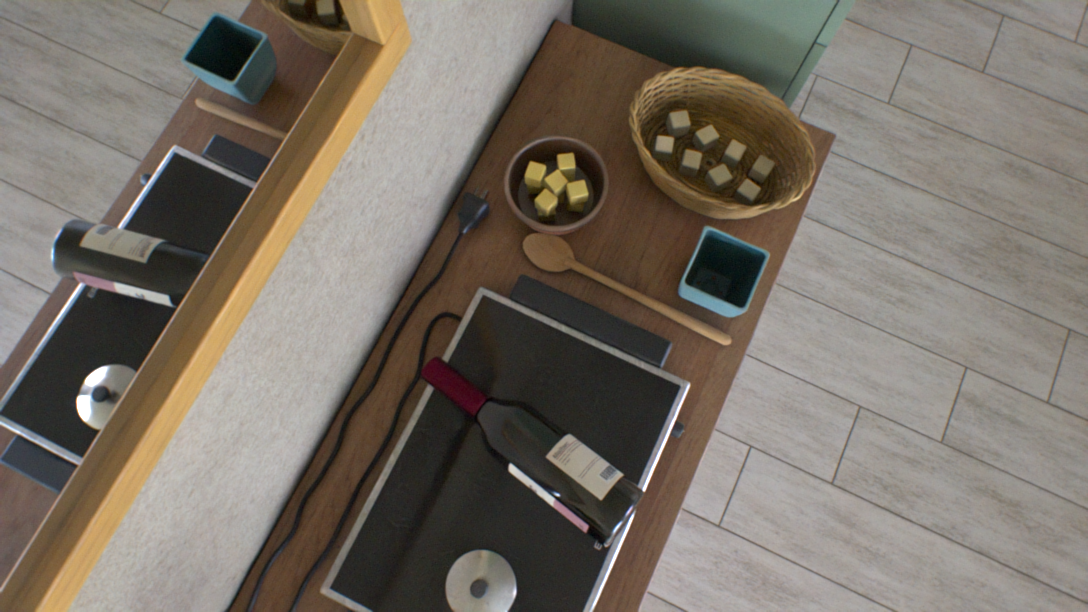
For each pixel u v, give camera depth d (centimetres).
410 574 83.5
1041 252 182.7
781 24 97.6
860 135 191.2
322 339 78.0
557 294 92.5
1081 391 173.7
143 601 65.4
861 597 161.7
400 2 56.3
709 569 163.2
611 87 104.2
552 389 89.1
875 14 200.7
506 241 98.1
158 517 61.4
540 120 102.9
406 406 92.4
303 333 72.7
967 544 164.6
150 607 67.3
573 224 93.3
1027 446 170.3
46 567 47.0
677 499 89.4
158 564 65.1
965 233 184.0
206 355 52.0
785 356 175.8
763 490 167.6
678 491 89.7
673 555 163.9
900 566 163.4
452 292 96.3
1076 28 199.6
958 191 187.0
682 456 90.8
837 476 168.5
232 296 51.9
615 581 87.0
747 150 101.3
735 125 102.1
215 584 79.7
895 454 169.8
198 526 69.4
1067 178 188.0
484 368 89.7
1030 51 197.7
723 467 169.0
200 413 60.4
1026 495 167.4
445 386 85.3
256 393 68.6
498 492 85.9
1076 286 180.4
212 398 61.2
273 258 54.9
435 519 85.1
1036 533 165.2
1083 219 185.1
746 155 101.1
